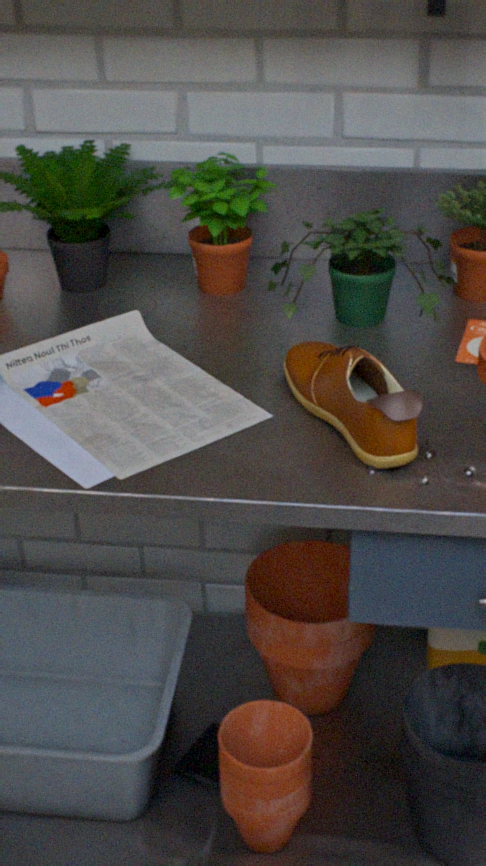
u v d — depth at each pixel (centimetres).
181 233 174.9
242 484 125.4
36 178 161.9
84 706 193.9
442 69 159.8
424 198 167.4
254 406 138.9
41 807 173.9
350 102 163.6
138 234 175.8
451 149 165.6
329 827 172.8
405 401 122.9
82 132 170.8
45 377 145.3
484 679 167.6
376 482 125.3
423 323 156.4
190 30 161.3
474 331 153.7
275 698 195.1
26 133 172.1
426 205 167.9
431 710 169.1
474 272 158.5
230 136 168.6
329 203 169.5
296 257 174.7
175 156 171.0
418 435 133.0
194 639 207.6
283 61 161.9
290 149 168.4
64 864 168.1
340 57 160.7
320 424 135.4
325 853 169.0
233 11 159.1
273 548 191.1
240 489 124.6
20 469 128.5
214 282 163.2
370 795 177.7
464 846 162.8
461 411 137.3
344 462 128.6
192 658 203.5
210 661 202.8
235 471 127.5
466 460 128.6
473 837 161.1
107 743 186.9
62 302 163.6
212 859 168.4
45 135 171.9
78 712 192.7
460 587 129.3
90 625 194.4
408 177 166.0
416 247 171.5
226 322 157.6
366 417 125.1
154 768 174.1
